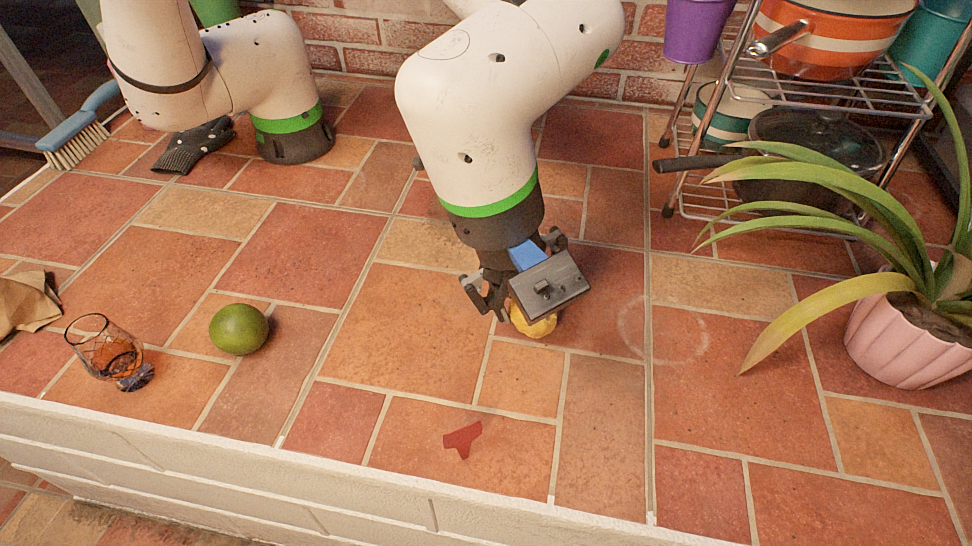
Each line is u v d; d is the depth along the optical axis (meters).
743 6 0.979
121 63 0.686
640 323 0.742
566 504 0.569
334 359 0.696
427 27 1.126
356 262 0.821
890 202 0.554
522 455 0.607
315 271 0.807
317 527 0.883
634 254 0.838
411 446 0.614
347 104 1.158
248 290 0.779
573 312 0.755
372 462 0.600
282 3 1.151
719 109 1.014
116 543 1.097
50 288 0.765
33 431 0.791
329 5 1.137
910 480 0.590
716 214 0.907
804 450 0.614
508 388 0.668
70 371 0.681
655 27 1.035
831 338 0.726
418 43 1.158
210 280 0.792
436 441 0.618
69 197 0.927
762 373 0.686
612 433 0.627
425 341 0.717
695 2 0.748
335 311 0.754
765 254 0.840
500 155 0.421
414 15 1.113
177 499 0.957
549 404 0.653
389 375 0.680
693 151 0.803
